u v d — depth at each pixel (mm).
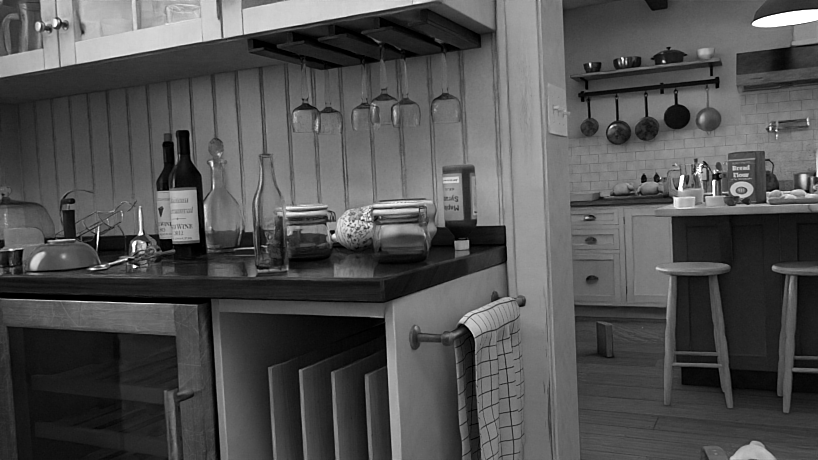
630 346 4637
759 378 3554
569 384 1761
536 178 1622
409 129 1771
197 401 1328
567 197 1788
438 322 1326
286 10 1515
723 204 3321
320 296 1182
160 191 1958
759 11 3510
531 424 1663
